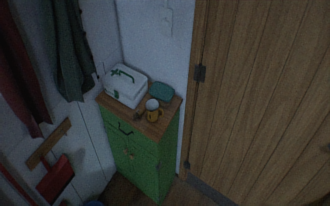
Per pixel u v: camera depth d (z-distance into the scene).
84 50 0.833
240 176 1.274
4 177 0.791
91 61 0.893
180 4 0.893
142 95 1.182
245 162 1.179
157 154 1.122
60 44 0.742
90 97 1.188
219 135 1.191
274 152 1.008
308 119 0.803
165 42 1.062
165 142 1.185
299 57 0.705
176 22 0.956
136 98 1.124
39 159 0.943
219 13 0.810
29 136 0.870
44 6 0.638
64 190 1.208
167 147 1.260
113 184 1.733
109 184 1.713
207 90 1.064
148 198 1.663
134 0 1.035
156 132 1.049
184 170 1.639
